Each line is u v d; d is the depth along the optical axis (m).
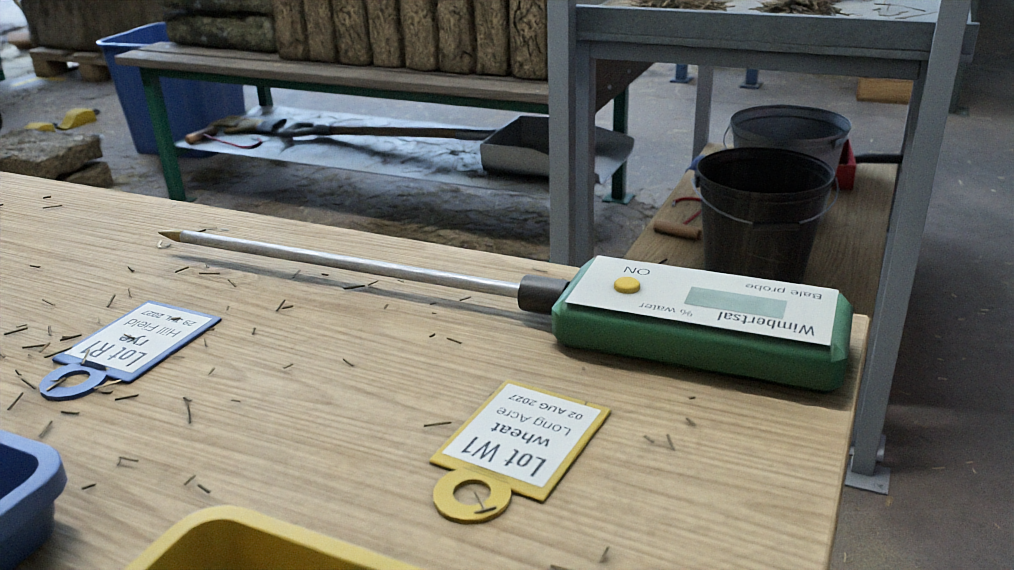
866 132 3.466
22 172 2.999
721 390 0.494
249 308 0.599
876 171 2.499
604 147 2.757
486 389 0.503
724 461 0.440
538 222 2.802
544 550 0.391
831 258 2.025
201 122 3.403
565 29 1.530
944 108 1.335
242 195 3.108
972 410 1.854
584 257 1.818
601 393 0.496
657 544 0.391
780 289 0.525
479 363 0.528
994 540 1.526
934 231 2.639
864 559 1.498
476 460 0.442
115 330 0.573
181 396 0.508
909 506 1.607
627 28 1.536
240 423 0.483
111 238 0.713
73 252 0.691
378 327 0.570
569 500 0.419
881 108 3.735
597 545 0.392
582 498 0.420
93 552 0.400
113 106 4.201
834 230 2.159
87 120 3.951
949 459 1.718
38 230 0.733
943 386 1.935
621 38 1.549
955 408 1.863
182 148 3.021
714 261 1.899
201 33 2.833
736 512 0.407
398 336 0.559
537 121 2.817
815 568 0.376
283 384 0.515
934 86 1.327
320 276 0.638
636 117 3.748
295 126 3.071
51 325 0.588
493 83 2.347
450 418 0.480
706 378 0.505
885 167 2.524
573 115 1.624
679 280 0.540
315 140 2.978
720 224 1.834
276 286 0.627
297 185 3.162
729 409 0.478
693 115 3.743
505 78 2.388
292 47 2.629
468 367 0.524
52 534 0.411
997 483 1.653
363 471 0.443
